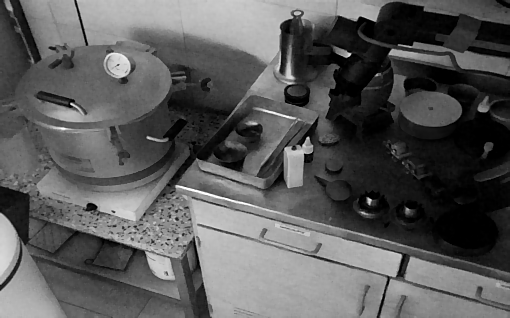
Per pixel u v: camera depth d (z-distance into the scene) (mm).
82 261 2246
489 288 1489
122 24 2080
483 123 1669
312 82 1825
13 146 2164
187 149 2073
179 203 1996
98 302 2325
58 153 1817
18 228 1848
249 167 1621
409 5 1278
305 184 1584
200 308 2303
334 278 1689
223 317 2128
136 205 1912
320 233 1545
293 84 1766
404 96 1782
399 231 1489
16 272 1687
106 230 1933
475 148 1613
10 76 2307
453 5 1383
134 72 1766
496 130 1652
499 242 1465
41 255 2265
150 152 1842
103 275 2217
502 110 1741
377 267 1578
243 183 1589
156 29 2046
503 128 1656
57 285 2374
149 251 1944
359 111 1636
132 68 1689
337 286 1716
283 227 1578
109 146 1751
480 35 1242
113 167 1821
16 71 2328
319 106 1762
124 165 1825
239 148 1631
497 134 1643
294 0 1781
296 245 1624
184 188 1585
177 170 2061
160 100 1724
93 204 1933
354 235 1497
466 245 1426
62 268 2281
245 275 1843
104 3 2034
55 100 1639
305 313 1904
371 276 1620
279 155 1632
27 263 1756
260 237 1594
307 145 1584
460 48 1270
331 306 1816
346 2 1729
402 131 1696
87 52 1839
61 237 2281
